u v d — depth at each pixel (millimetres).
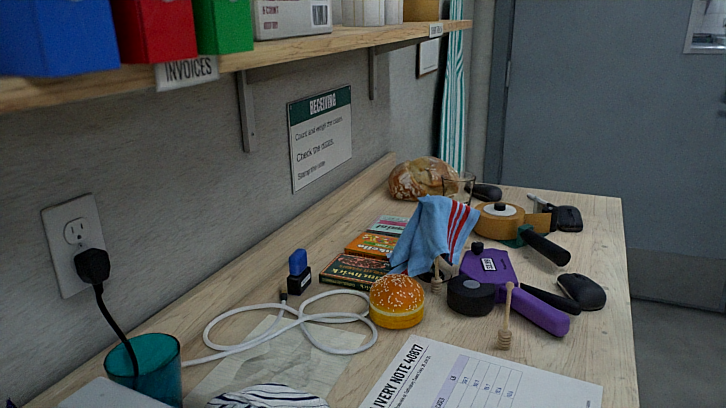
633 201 2460
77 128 618
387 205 1369
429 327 845
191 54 394
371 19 990
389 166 1569
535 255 1082
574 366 749
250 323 864
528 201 1380
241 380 732
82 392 512
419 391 704
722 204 2319
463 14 2263
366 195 1428
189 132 793
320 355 781
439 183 1356
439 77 2040
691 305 2516
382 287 841
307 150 1128
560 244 1130
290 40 610
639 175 2411
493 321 859
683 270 2475
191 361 761
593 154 2459
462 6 2091
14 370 585
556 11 2318
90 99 629
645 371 2105
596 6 2252
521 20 2386
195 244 838
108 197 671
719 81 2170
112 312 701
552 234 1179
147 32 353
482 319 865
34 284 593
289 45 573
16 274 572
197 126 807
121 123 675
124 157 686
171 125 757
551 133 2501
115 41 331
